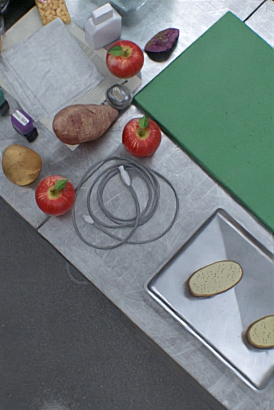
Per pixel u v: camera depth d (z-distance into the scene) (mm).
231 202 1346
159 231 1331
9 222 2255
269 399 1253
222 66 1403
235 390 1257
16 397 2116
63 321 2177
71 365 2143
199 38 1419
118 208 1342
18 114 1306
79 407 2111
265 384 1245
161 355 1801
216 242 1324
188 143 1361
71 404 2113
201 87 1391
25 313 2182
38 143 1374
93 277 1309
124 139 1314
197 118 1374
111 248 1318
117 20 1353
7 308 2186
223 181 1342
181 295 1298
